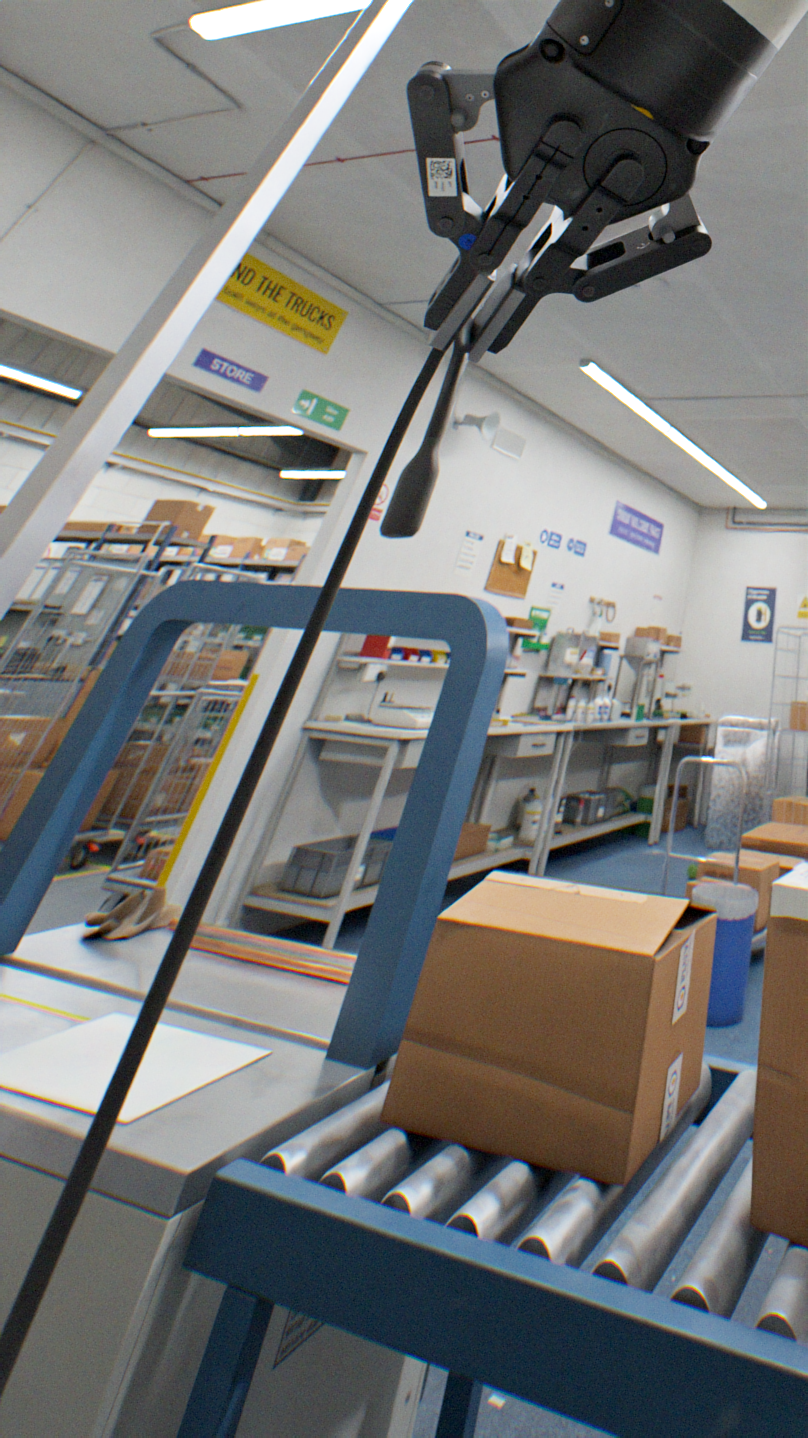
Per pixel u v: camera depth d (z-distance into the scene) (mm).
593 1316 576
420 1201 673
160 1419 638
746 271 3804
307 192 3451
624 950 804
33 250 2891
